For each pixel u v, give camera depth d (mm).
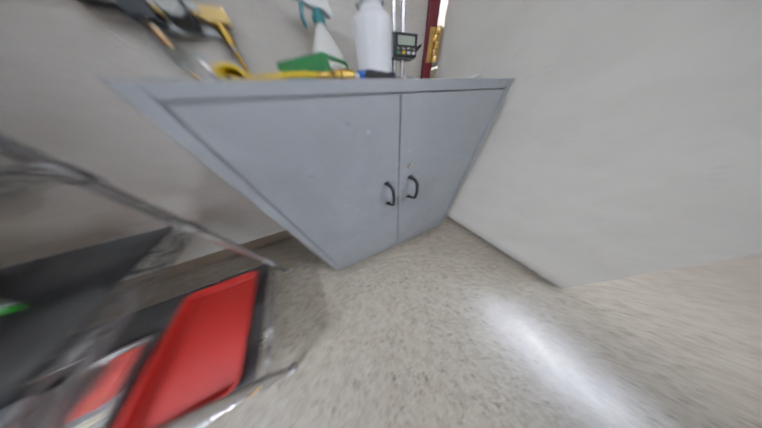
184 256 730
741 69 225
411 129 338
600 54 313
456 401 391
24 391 368
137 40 325
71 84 326
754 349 431
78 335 462
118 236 555
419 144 381
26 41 281
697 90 255
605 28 297
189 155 489
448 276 675
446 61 582
